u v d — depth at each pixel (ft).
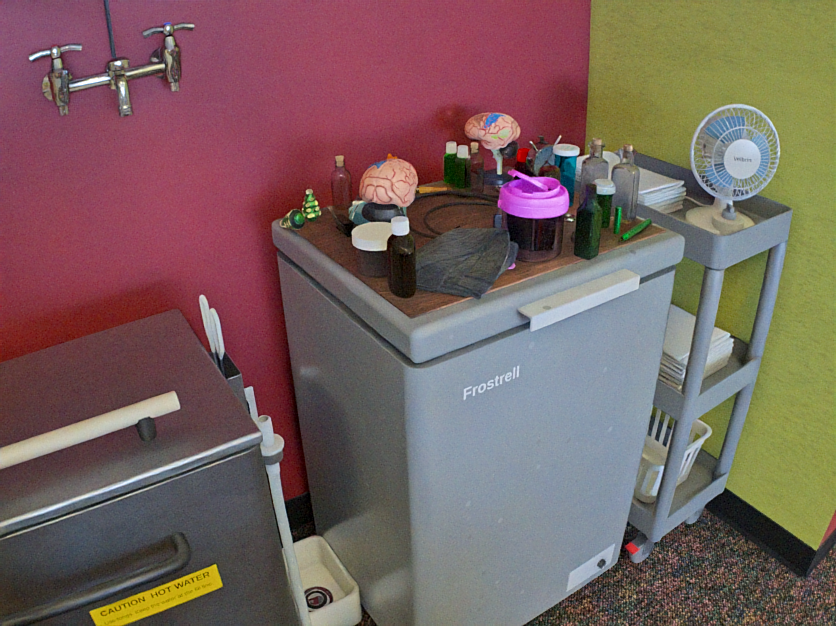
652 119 5.292
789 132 4.227
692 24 4.640
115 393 3.137
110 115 3.772
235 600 3.187
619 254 3.649
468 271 3.324
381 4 4.445
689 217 4.449
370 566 4.480
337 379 3.961
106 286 4.175
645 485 5.286
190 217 4.324
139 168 4.006
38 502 2.454
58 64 3.273
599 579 5.245
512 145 4.587
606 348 3.857
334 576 5.268
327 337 3.908
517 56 5.245
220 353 3.564
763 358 4.966
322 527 5.240
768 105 4.310
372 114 4.762
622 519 4.906
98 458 2.711
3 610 2.458
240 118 4.245
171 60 3.613
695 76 4.787
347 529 4.673
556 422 3.866
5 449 2.478
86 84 3.407
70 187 3.802
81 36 3.479
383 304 3.221
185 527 2.847
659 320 4.072
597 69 5.632
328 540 5.207
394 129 4.910
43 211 3.759
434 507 3.558
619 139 5.673
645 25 5.029
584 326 3.655
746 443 5.309
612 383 4.041
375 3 4.418
